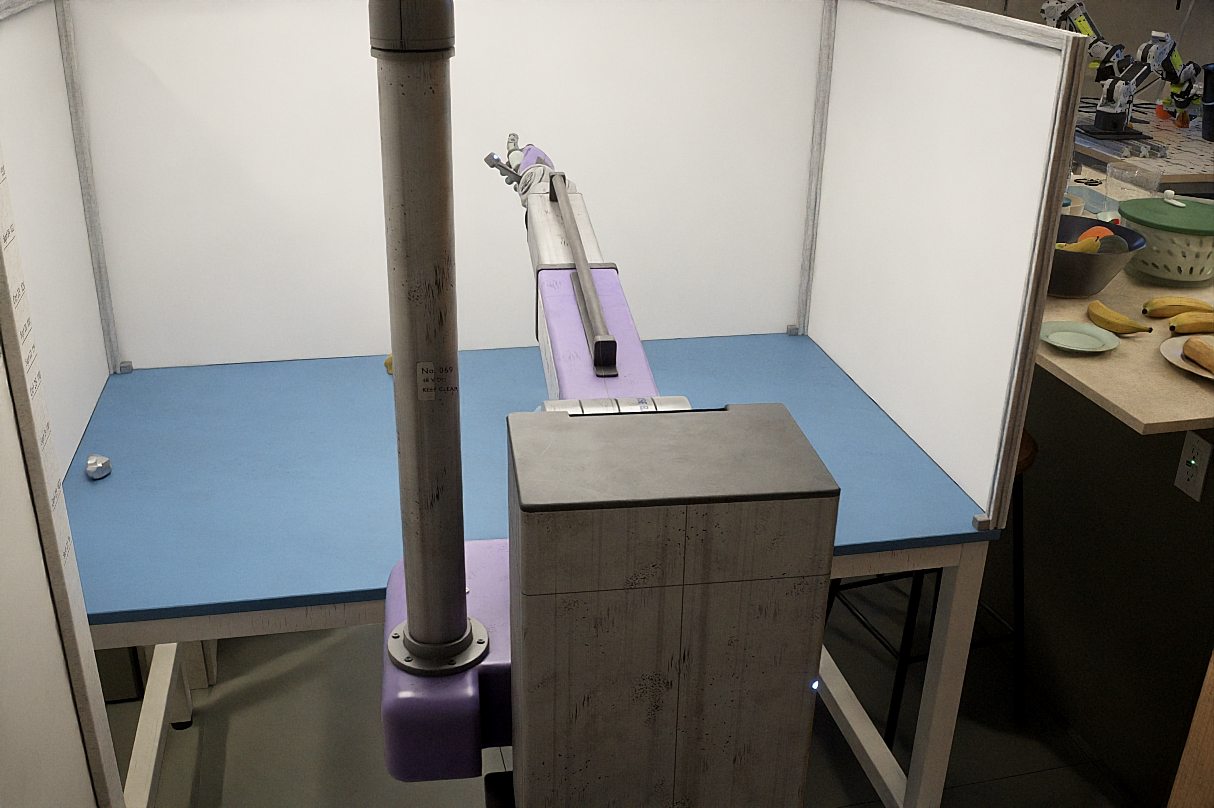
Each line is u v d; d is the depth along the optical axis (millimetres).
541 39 2128
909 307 1994
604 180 2260
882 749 2162
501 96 2155
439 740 994
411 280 890
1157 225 2372
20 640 1154
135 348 2198
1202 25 5783
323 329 2261
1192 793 1642
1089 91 6703
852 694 2308
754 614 845
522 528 792
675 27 2170
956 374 1849
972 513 1784
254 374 2205
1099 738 2475
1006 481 1710
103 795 1415
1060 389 2524
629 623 832
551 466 834
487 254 2270
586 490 803
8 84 1631
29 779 1138
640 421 906
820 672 2371
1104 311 2185
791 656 865
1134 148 4124
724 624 844
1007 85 1645
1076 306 2310
